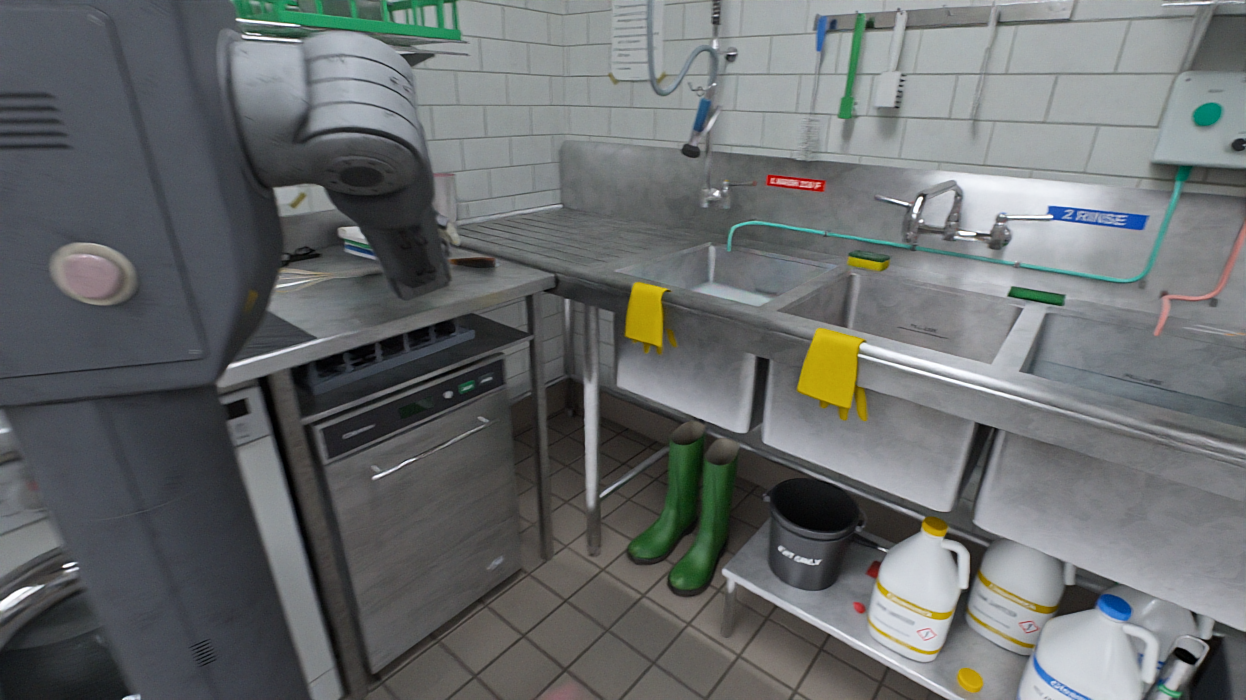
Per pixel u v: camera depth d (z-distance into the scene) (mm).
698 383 1369
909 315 1459
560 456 2283
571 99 2157
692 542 1850
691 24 1769
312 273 1280
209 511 555
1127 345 1194
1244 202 1116
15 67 369
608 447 2349
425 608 1428
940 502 1083
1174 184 1193
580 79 2103
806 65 1592
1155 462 773
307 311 1141
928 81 1420
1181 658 977
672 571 1677
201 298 454
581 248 1650
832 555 1318
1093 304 1279
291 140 483
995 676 1162
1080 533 944
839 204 1598
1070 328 1249
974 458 1113
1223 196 1136
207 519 554
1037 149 1322
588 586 1673
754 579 1398
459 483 1403
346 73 492
